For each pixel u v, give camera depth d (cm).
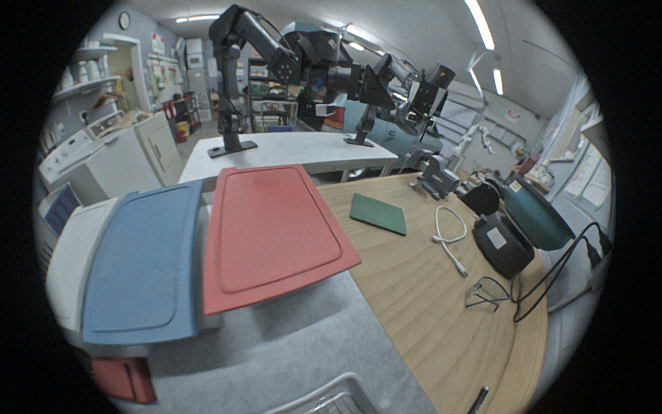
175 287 8.3
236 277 10.6
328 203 34.6
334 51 21.5
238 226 14.4
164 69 146.2
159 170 106.2
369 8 117.5
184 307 7.6
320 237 15.4
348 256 14.2
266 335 13.9
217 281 9.8
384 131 169.7
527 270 22.9
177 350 9.0
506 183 107.1
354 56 389.7
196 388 6.6
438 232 33.0
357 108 137.4
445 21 83.5
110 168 45.1
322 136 74.4
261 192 19.2
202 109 347.5
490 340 12.9
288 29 85.8
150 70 111.5
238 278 10.6
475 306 18.7
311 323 16.1
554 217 11.3
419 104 28.5
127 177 63.0
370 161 64.3
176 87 216.6
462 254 28.9
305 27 77.1
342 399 8.4
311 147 58.9
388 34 183.4
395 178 52.8
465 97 257.4
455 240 31.8
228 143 42.7
